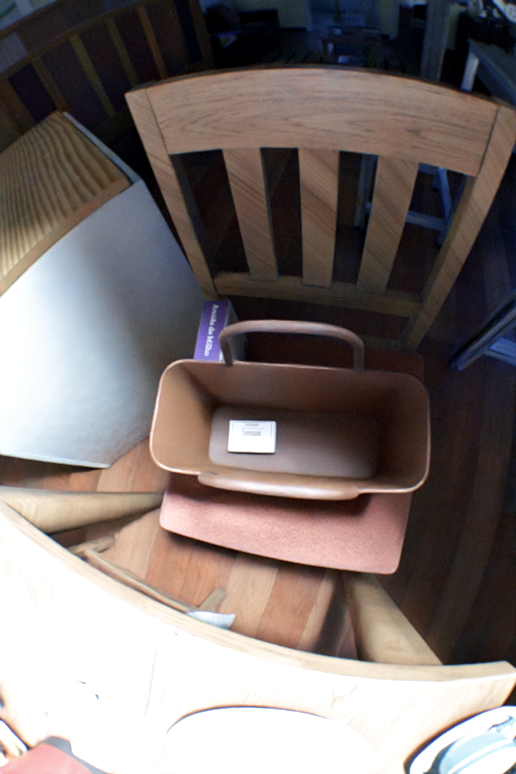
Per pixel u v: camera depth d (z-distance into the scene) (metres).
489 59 0.478
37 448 0.662
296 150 1.407
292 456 0.517
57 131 0.481
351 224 1.200
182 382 0.420
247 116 0.240
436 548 0.810
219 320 0.444
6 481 1.080
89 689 0.132
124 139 1.760
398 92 0.180
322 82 0.191
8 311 0.366
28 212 0.363
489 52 0.510
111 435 0.876
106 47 0.681
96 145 0.430
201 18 0.864
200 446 0.504
